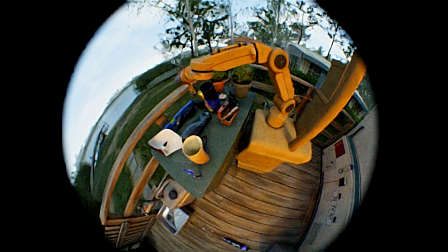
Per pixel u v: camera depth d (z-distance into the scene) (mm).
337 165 349
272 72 190
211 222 615
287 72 169
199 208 732
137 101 4585
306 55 1034
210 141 433
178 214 583
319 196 411
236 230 523
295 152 318
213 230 541
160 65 6453
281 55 120
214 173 339
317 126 163
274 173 885
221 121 480
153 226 446
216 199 797
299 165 853
